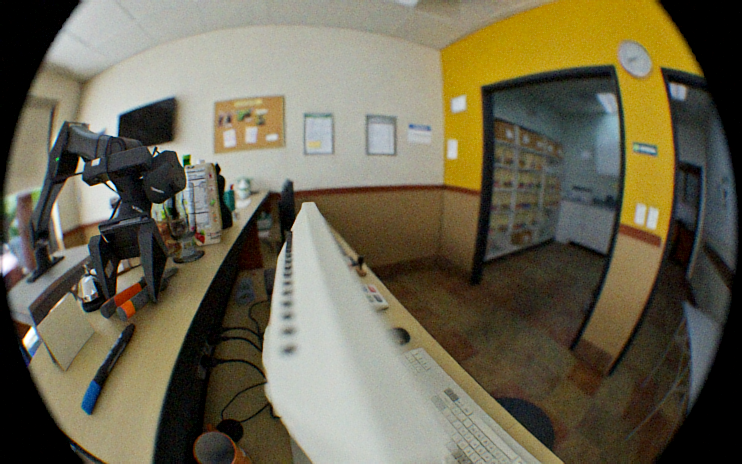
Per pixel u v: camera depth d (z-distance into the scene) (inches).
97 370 2.76
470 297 81.26
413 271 105.80
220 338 16.49
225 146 64.47
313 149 76.68
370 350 2.55
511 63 52.55
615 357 28.52
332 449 2.17
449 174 95.89
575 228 122.62
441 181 100.18
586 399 26.20
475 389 15.66
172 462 2.03
